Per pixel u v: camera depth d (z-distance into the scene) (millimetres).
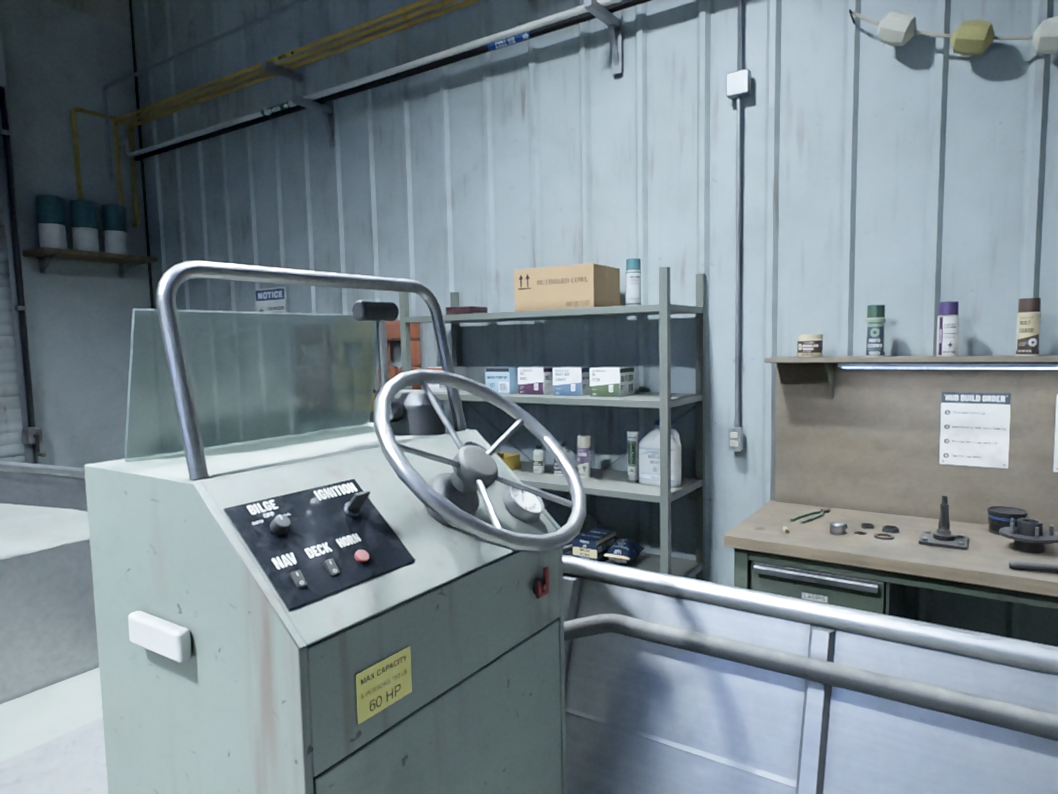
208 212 5341
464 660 973
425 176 4107
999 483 2619
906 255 2761
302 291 4810
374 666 828
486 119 3803
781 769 1111
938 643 1039
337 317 4634
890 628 1076
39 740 1672
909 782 1021
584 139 3482
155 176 5665
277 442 1160
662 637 1221
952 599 2773
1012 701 987
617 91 3385
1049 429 2522
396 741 866
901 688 1017
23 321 4985
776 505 3010
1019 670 993
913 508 2785
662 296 2845
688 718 1207
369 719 826
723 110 3111
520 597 1084
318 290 4717
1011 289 2583
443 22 3924
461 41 3880
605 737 1273
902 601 2687
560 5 3519
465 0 3693
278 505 869
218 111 5127
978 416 2636
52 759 1588
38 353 5201
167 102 5076
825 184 2903
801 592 2476
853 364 2709
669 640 1213
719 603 1227
